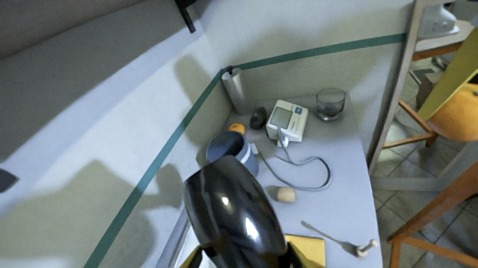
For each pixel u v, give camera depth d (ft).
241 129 2.065
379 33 1.529
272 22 1.792
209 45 2.203
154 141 1.425
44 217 0.742
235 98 2.267
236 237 0.307
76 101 0.915
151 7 1.386
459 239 2.303
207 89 2.146
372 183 3.370
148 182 1.353
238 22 1.898
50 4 0.458
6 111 0.636
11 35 0.477
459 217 2.489
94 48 0.997
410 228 2.023
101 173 1.034
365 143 2.642
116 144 1.134
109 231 1.044
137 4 1.262
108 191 1.066
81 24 0.917
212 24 1.999
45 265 0.715
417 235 2.608
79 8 0.641
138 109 1.296
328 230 1.112
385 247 2.706
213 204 0.334
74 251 0.845
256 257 0.298
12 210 0.635
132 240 1.186
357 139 1.527
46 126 0.780
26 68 0.698
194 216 0.349
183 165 1.730
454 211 2.577
